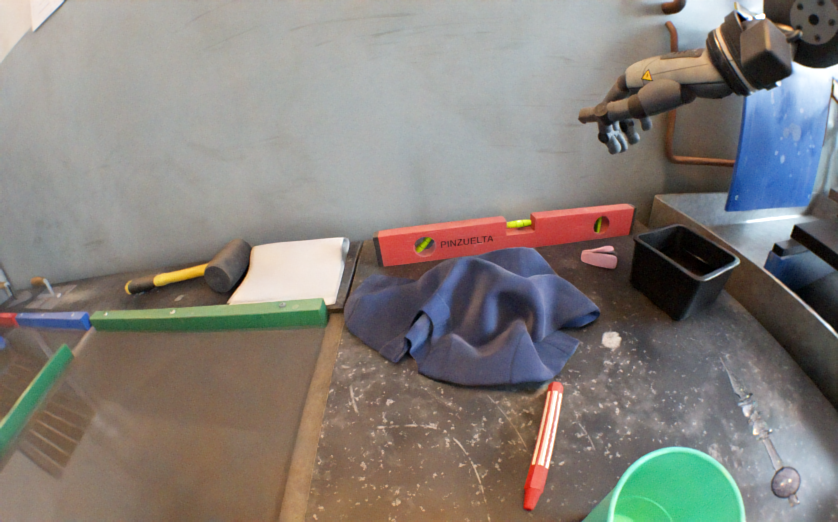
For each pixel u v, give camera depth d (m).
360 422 0.247
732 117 0.438
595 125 0.471
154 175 0.478
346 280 0.451
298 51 0.401
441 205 0.542
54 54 0.293
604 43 0.397
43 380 0.242
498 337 0.303
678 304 0.280
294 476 0.210
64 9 0.248
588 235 0.471
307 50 0.402
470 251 0.471
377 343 0.327
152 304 0.440
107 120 0.405
